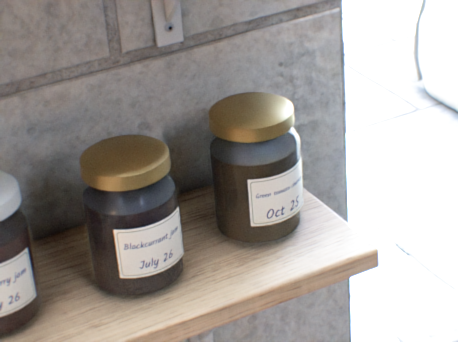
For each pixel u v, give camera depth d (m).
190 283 0.882
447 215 3.672
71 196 0.958
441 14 4.182
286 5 0.982
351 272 0.903
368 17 5.205
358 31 5.067
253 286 0.873
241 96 0.916
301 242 0.922
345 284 1.147
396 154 4.052
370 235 3.601
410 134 4.178
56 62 0.903
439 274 3.388
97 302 0.869
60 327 0.844
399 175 3.918
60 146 0.935
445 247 3.511
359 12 5.266
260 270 0.891
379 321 3.217
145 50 0.939
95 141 0.948
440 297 3.288
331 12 1.007
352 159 4.042
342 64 1.039
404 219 3.669
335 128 1.061
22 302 0.829
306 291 0.889
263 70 0.998
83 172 0.834
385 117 4.310
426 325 3.178
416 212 3.708
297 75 1.017
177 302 0.861
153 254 0.848
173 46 0.950
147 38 0.932
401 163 3.997
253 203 0.895
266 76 1.002
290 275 0.882
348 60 4.797
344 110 1.061
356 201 3.787
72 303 0.870
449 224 3.624
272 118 0.878
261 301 0.872
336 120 1.058
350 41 4.974
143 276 0.853
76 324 0.846
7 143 0.911
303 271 0.886
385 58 4.789
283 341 1.138
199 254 0.917
